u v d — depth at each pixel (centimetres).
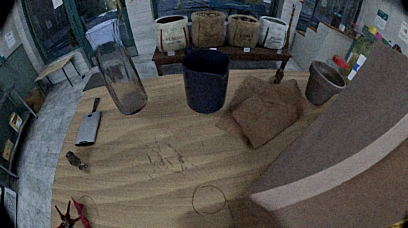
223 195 20.8
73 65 159.9
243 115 28.2
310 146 10.9
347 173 5.3
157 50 158.2
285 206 12.7
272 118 28.2
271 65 190.0
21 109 100.5
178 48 152.7
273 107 29.4
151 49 186.5
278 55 159.3
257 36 152.8
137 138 26.9
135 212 18.1
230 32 151.1
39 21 287.7
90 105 32.4
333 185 7.0
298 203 10.8
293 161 11.5
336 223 5.5
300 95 31.4
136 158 24.2
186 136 27.5
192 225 17.6
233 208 19.4
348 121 5.5
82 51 161.3
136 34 162.7
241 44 157.0
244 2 212.4
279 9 160.4
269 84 36.1
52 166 85.3
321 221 7.2
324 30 125.2
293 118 29.4
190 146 26.2
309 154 8.9
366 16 124.0
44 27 350.4
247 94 32.8
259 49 163.8
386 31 88.8
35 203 51.6
